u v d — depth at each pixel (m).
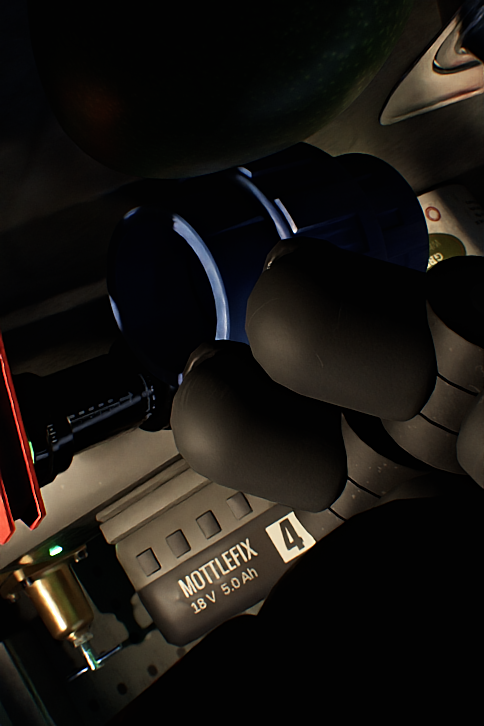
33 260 0.408
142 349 0.401
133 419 0.522
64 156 0.347
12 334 0.467
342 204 0.385
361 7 0.199
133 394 0.518
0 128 0.311
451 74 0.390
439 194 0.611
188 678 0.073
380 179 0.417
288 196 0.375
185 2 0.193
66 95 0.227
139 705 0.074
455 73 0.391
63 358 0.535
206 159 0.226
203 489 0.639
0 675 0.805
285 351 0.141
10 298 0.429
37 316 0.463
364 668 0.070
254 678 0.070
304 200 0.377
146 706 0.074
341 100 0.217
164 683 0.075
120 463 0.632
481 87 0.420
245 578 0.626
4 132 0.314
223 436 0.158
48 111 0.317
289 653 0.071
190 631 0.636
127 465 0.631
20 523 0.647
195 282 0.421
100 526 0.656
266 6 0.193
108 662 0.830
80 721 0.827
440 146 0.555
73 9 0.204
